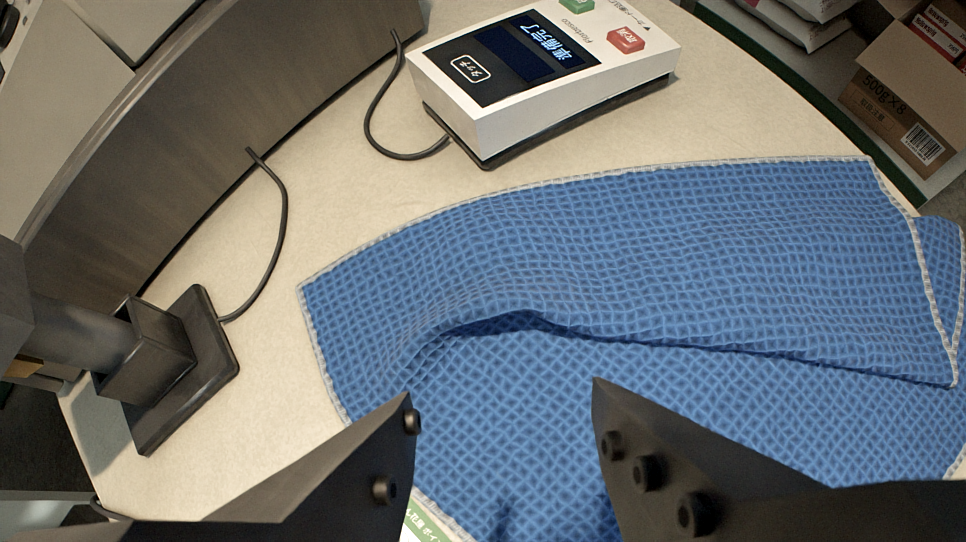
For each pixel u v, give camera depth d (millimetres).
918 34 430
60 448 1482
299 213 251
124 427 299
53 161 172
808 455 188
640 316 194
